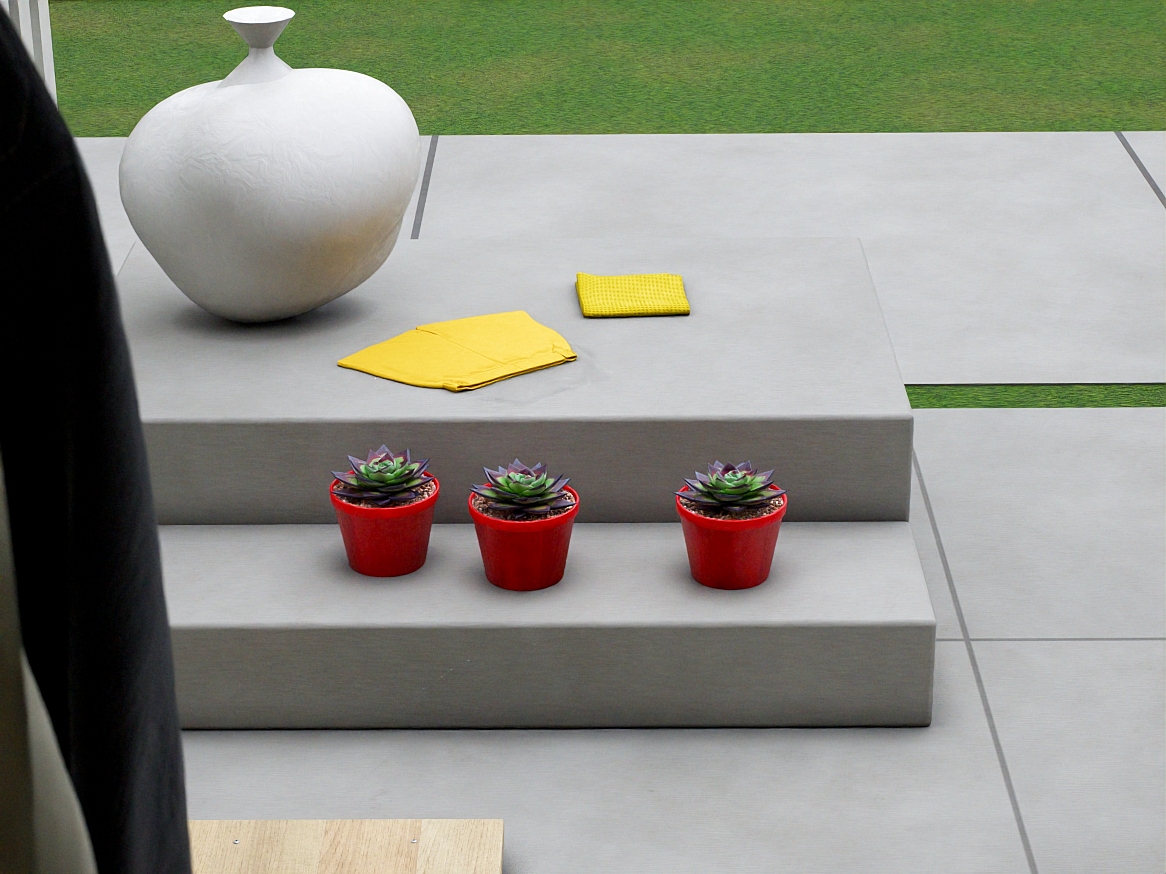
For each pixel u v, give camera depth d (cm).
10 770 59.3
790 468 339.7
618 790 307.5
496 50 636.6
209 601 321.4
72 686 72.3
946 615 349.6
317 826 292.3
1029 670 334.8
